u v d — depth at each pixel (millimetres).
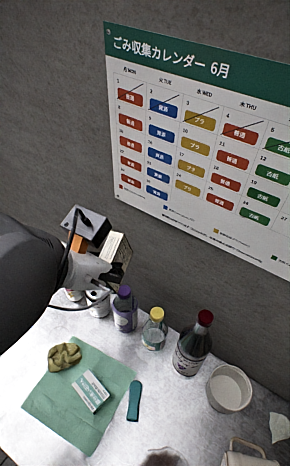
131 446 660
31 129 612
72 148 575
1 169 816
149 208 555
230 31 302
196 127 391
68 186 675
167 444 665
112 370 763
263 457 638
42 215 860
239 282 552
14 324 257
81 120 510
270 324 582
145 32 348
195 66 341
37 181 743
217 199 449
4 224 282
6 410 697
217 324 698
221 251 525
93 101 467
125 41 370
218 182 428
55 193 731
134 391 702
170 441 668
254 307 575
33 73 502
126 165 515
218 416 704
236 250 498
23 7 426
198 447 663
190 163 434
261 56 301
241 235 469
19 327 265
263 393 741
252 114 340
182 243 573
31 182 765
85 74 441
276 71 299
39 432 671
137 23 349
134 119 440
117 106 443
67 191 692
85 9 375
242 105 340
